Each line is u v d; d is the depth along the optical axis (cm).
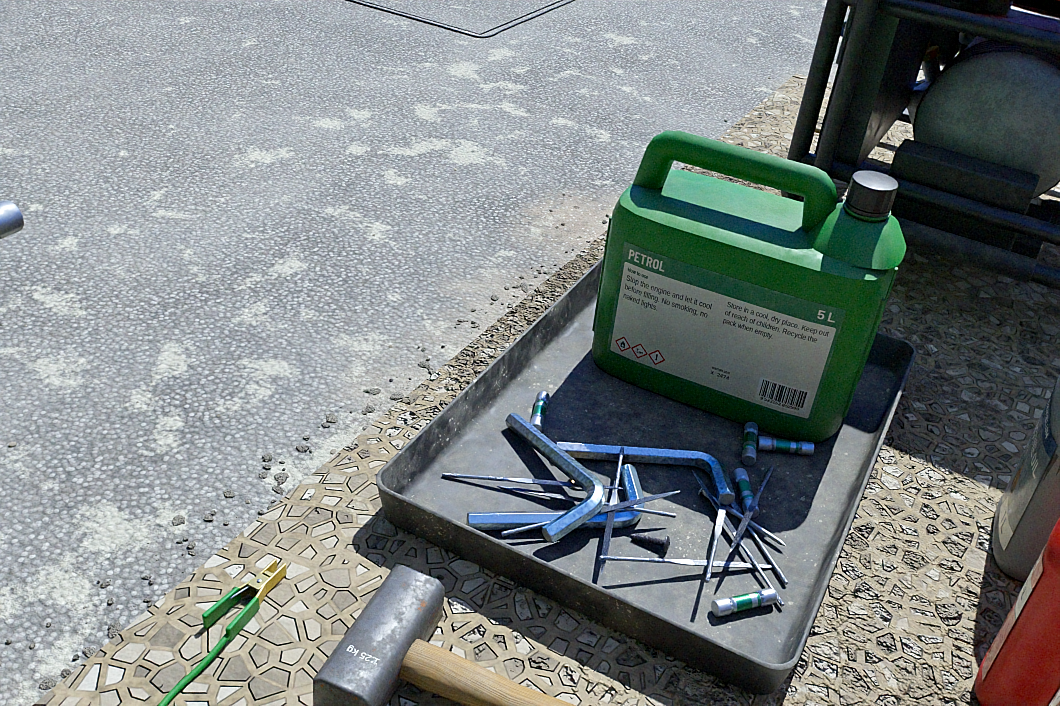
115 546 138.7
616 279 98.7
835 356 92.4
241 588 76.3
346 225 219.4
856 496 87.0
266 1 342.0
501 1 368.5
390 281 202.2
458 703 71.3
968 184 117.3
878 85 117.5
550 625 77.8
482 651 75.1
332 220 220.6
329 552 81.7
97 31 302.6
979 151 120.3
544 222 229.5
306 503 86.3
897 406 106.0
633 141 273.1
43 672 121.5
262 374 173.4
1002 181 115.3
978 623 82.2
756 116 172.6
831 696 74.8
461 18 347.4
